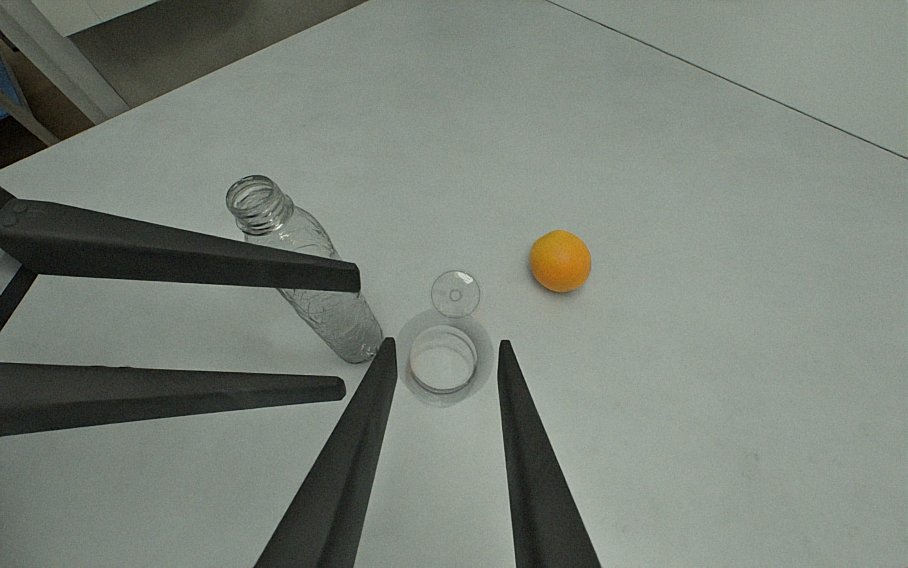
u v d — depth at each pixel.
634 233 0.482
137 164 0.598
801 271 0.443
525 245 0.482
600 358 0.405
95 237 0.147
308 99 0.658
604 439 0.365
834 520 0.324
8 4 0.726
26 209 0.146
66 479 0.373
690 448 0.357
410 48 0.719
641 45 0.684
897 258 0.445
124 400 0.121
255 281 0.168
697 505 0.335
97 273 0.161
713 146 0.550
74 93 0.962
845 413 0.365
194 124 0.640
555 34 0.716
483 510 0.342
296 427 0.386
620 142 0.564
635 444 0.362
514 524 0.093
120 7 0.734
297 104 0.652
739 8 0.558
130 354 0.436
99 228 0.149
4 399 0.114
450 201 0.525
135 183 0.577
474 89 0.646
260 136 0.615
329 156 0.583
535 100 0.623
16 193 0.580
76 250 0.148
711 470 0.348
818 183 0.506
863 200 0.488
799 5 0.509
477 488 0.351
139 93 0.948
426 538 0.334
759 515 0.329
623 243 0.475
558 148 0.565
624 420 0.373
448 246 0.488
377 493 0.353
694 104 0.597
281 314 0.452
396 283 0.464
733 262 0.454
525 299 0.444
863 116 0.526
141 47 0.897
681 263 0.457
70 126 1.830
